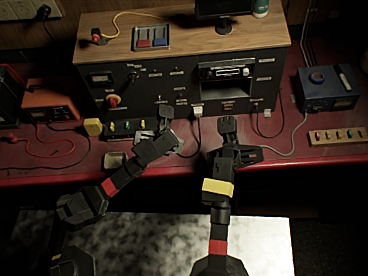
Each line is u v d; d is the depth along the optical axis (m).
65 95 1.405
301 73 1.393
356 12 1.491
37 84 1.395
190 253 1.215
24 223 1.330
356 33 1.604
